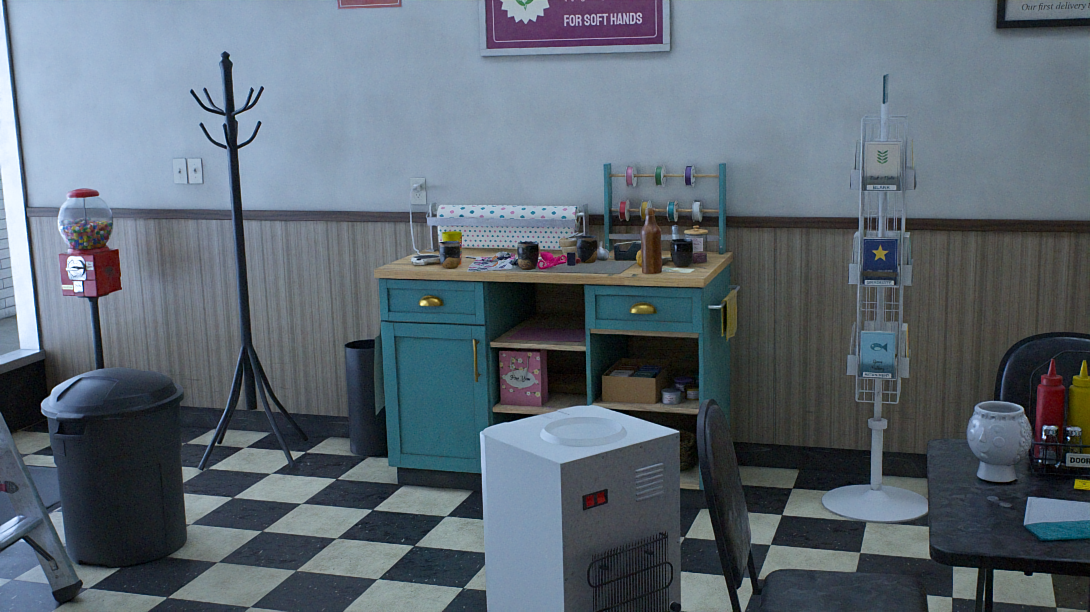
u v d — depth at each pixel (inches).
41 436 240.08
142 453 175.00
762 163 201.98
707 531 184.10
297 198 227.58
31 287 247.44
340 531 187.99
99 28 232.85
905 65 192.78
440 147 217.61
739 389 210.10
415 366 200.58
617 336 206.97
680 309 186.00
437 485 205.83
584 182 211.25
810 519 187.64
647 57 204.13
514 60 210.76
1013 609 156.30
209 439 235.27
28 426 246.94
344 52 219.47
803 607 115.69
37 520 162.92
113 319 244.10
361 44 218.25
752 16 198.05
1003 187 192.00
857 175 181.95
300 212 227.23
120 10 230.84
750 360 208.60
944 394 200.39
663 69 203.75
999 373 142.54
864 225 198.53
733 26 199.20
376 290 226.31
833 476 205.95
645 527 103.36
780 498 196.65
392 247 223.76
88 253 225.49
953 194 194.32
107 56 233.49
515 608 104.68
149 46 230.50
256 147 228.04
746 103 200.90
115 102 234.86
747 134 201.79
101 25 232.60
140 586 170.27
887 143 178.80
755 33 198.42
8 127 241.86
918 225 196.12
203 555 180.32
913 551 174.86
